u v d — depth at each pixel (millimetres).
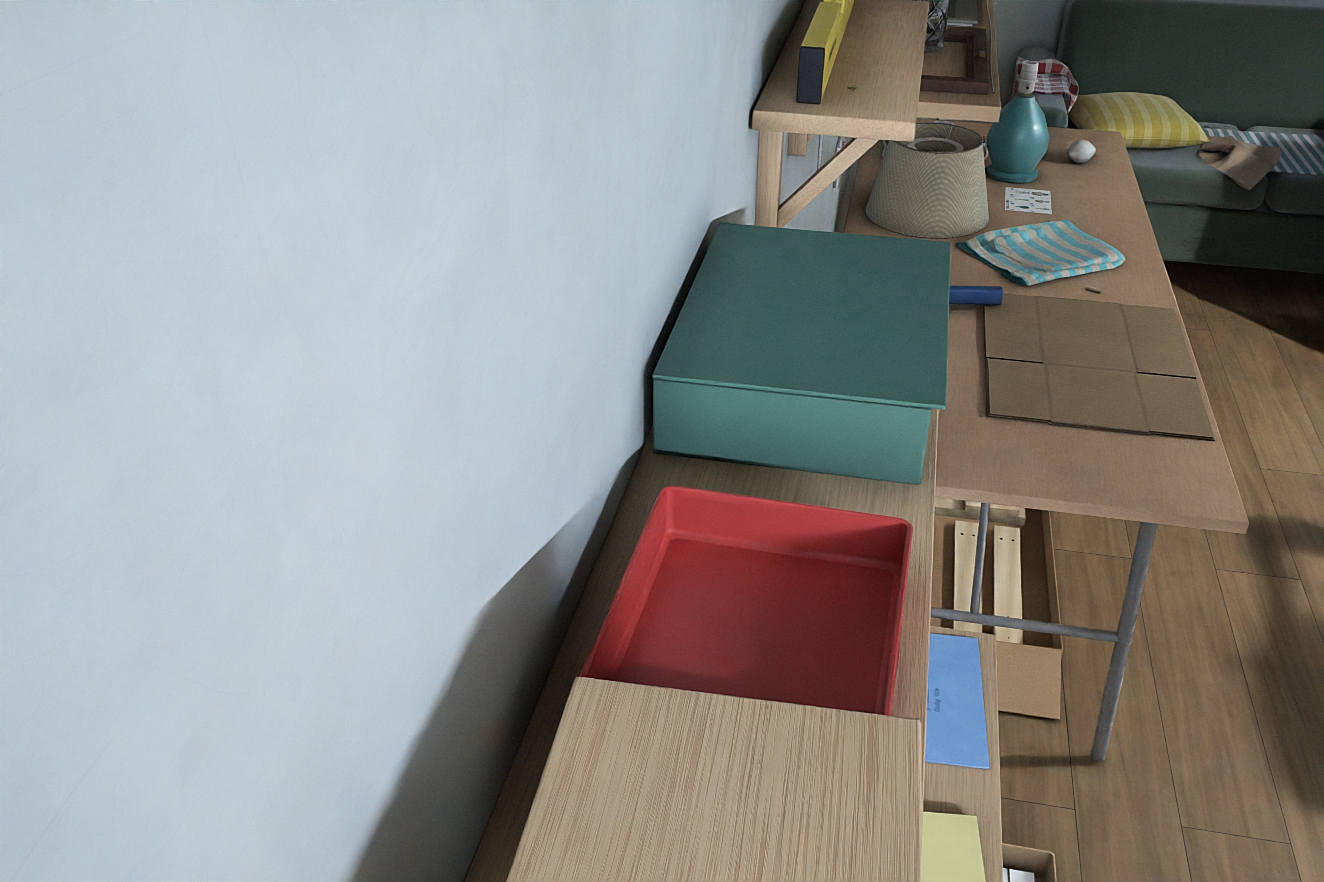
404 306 366
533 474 527
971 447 1931
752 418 730
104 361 229
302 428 310
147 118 233
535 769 543
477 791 499
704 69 830
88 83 215
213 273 262
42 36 203
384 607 378
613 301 640
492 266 442
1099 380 2098
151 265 240
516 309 476
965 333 2260
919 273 848
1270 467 3200
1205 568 2842
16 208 201
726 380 721
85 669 234
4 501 207
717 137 919
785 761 386
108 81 221
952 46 1868
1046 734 2400
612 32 573
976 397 2063
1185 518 1781
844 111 1071
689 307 802
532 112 467
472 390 436
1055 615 2631
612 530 692
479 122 412
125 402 237
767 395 719
